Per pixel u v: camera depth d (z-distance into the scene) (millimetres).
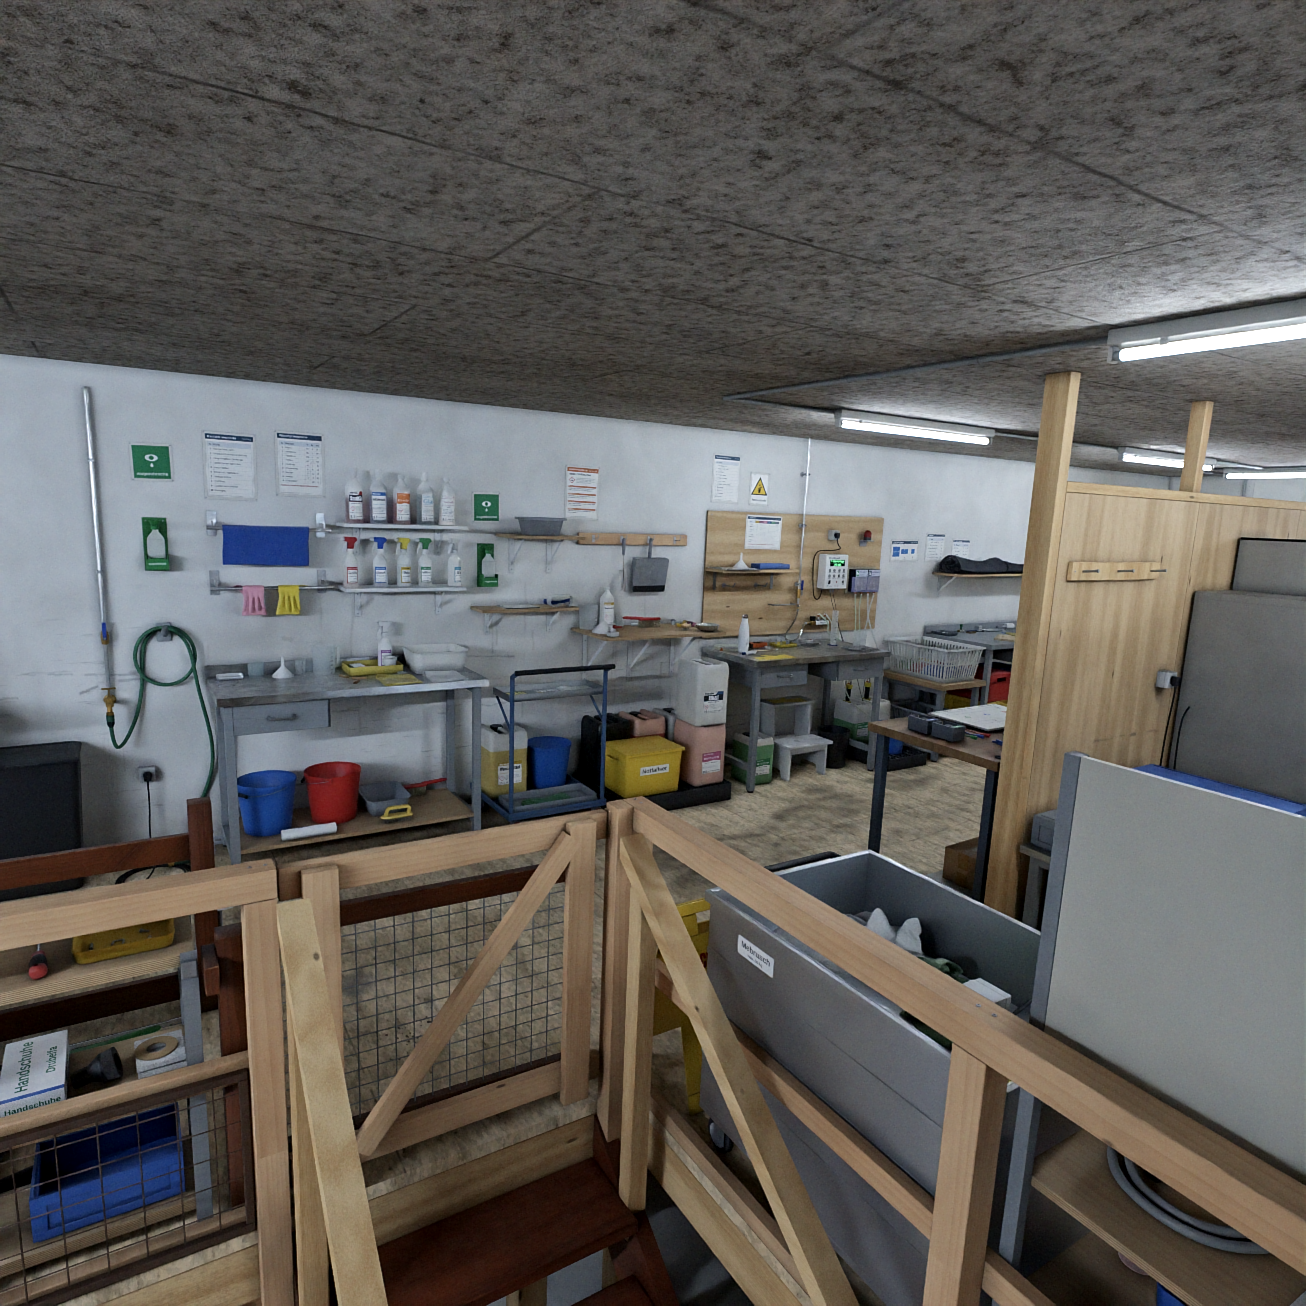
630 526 5320
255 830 4099
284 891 1943
